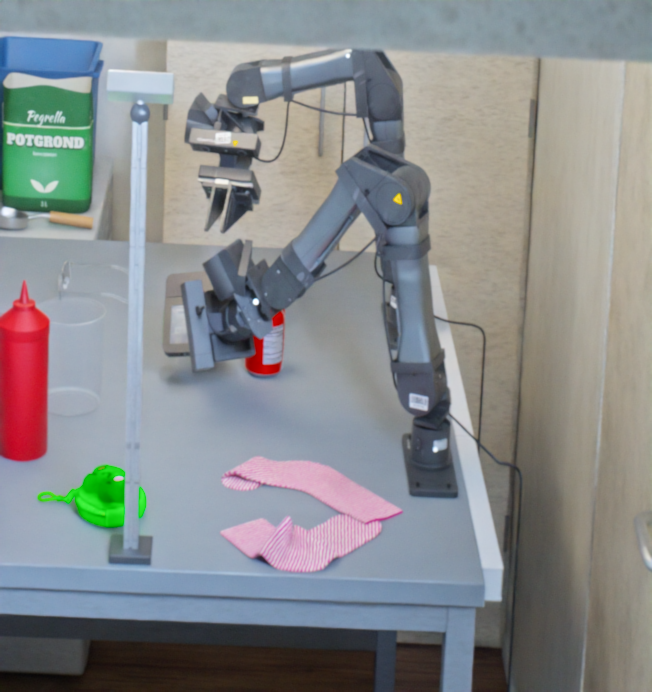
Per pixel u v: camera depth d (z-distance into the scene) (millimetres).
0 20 329
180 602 2940
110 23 329
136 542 2944
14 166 4374
